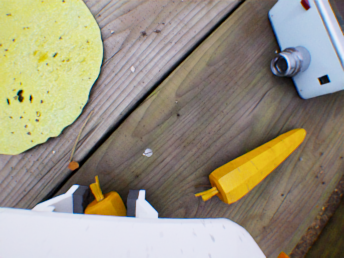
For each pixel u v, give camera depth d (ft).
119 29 0.549
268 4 0.608
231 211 0.515
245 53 0.576
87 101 0.515
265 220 0.521
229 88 0.557
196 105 0.542
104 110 0.518
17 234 0.240
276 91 0.571
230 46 0.574
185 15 0.573
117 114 0.519
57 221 0.279
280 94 0.571
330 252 2.800
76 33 0.521
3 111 0.480
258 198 0.527
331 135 0.572
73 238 0.250
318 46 0.445
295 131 0.515
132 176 0.504
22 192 0.472
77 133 0.504
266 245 0.512
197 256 0.244
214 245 0.267
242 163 0.453
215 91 0.552
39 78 0.496
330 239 2.948
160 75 0.545
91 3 0.551
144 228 0.292
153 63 0.545
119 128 0.517
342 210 3.135
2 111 0.480
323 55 0.440
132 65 0.539
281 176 0.540
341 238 2.817
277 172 0.541
